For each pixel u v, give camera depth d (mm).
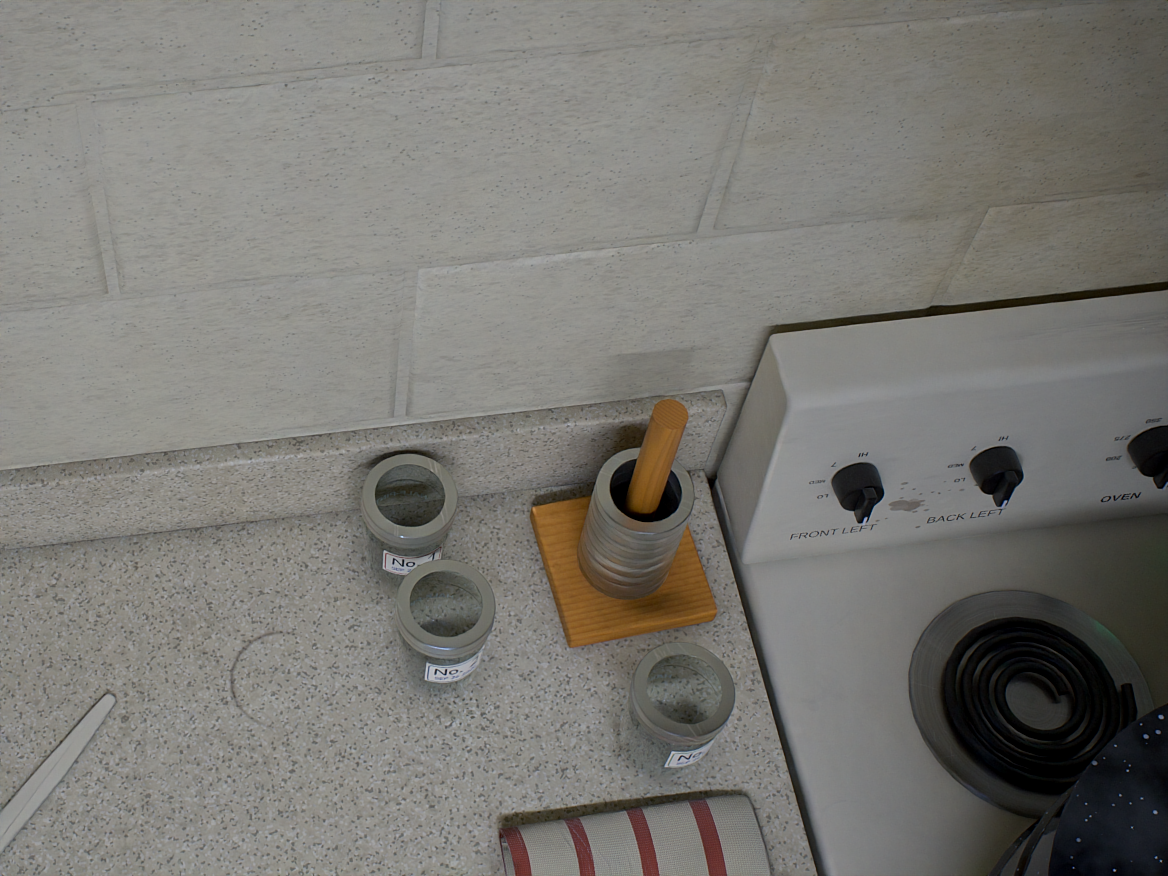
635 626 1423
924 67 1135
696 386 1440
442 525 1378
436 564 1361
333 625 1441
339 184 1155
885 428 1361
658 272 1288
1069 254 1344
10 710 1401
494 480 1484
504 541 1482
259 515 1480
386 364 1344
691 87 1122
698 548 1480
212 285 1235
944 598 1470
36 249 1168
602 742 1392
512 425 1423
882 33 1102
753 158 1190
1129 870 1065
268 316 1270
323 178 1147
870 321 1385
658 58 1095
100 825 1354
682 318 1344
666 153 1175
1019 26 1114
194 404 1354
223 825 1355
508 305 1298
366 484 1396
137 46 1024
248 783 1372
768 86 1130
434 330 1312
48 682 1413
